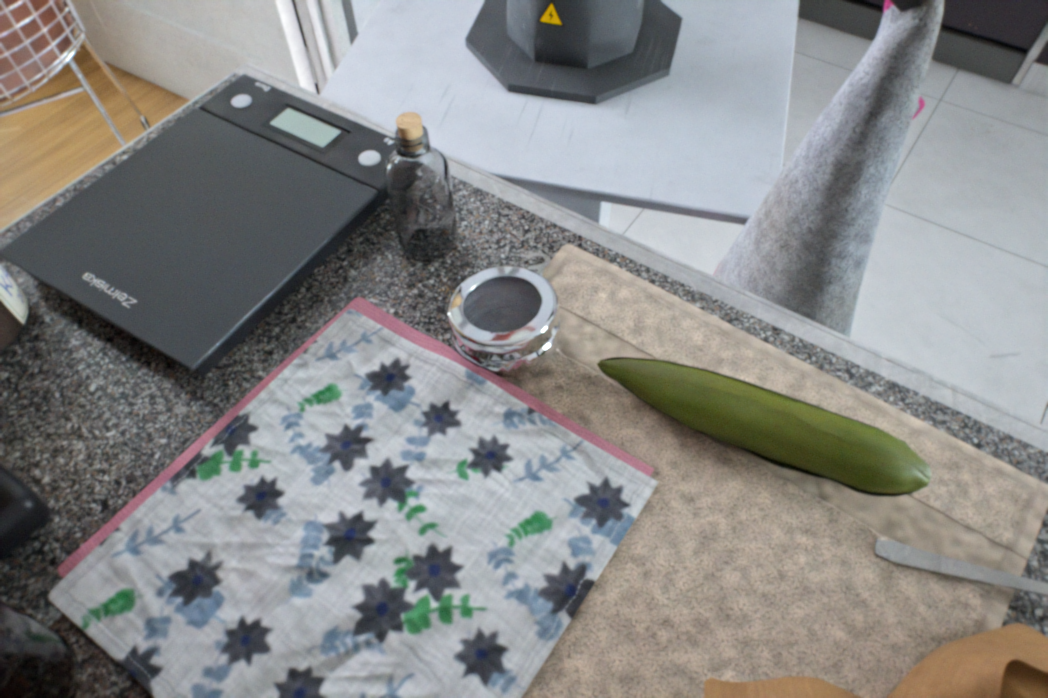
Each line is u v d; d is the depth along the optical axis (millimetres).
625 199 651
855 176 441
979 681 315
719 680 355
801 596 377
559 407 442
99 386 459
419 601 376
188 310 460
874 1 2048
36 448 435
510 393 441
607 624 371
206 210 508
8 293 463
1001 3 1889
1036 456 425
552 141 689
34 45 1407
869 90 413
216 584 384
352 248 520
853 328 1600
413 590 379
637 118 706
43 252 488
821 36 2194
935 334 1588
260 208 509
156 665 362
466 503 406
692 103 718
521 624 369
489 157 678
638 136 692
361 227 532
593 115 709
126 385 459
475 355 437
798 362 458
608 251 516
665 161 672
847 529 397
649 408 440
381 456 422
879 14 2115
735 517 402
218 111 568
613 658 362
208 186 521
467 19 801
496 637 366
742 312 485
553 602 375
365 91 733
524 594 378
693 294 494
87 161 1923
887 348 1569
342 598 378
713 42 772
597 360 460
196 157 538
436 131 699
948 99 2024
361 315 484
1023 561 387
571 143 687
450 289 499
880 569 385
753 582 382
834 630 368
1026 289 1654
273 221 502
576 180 660
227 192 518
